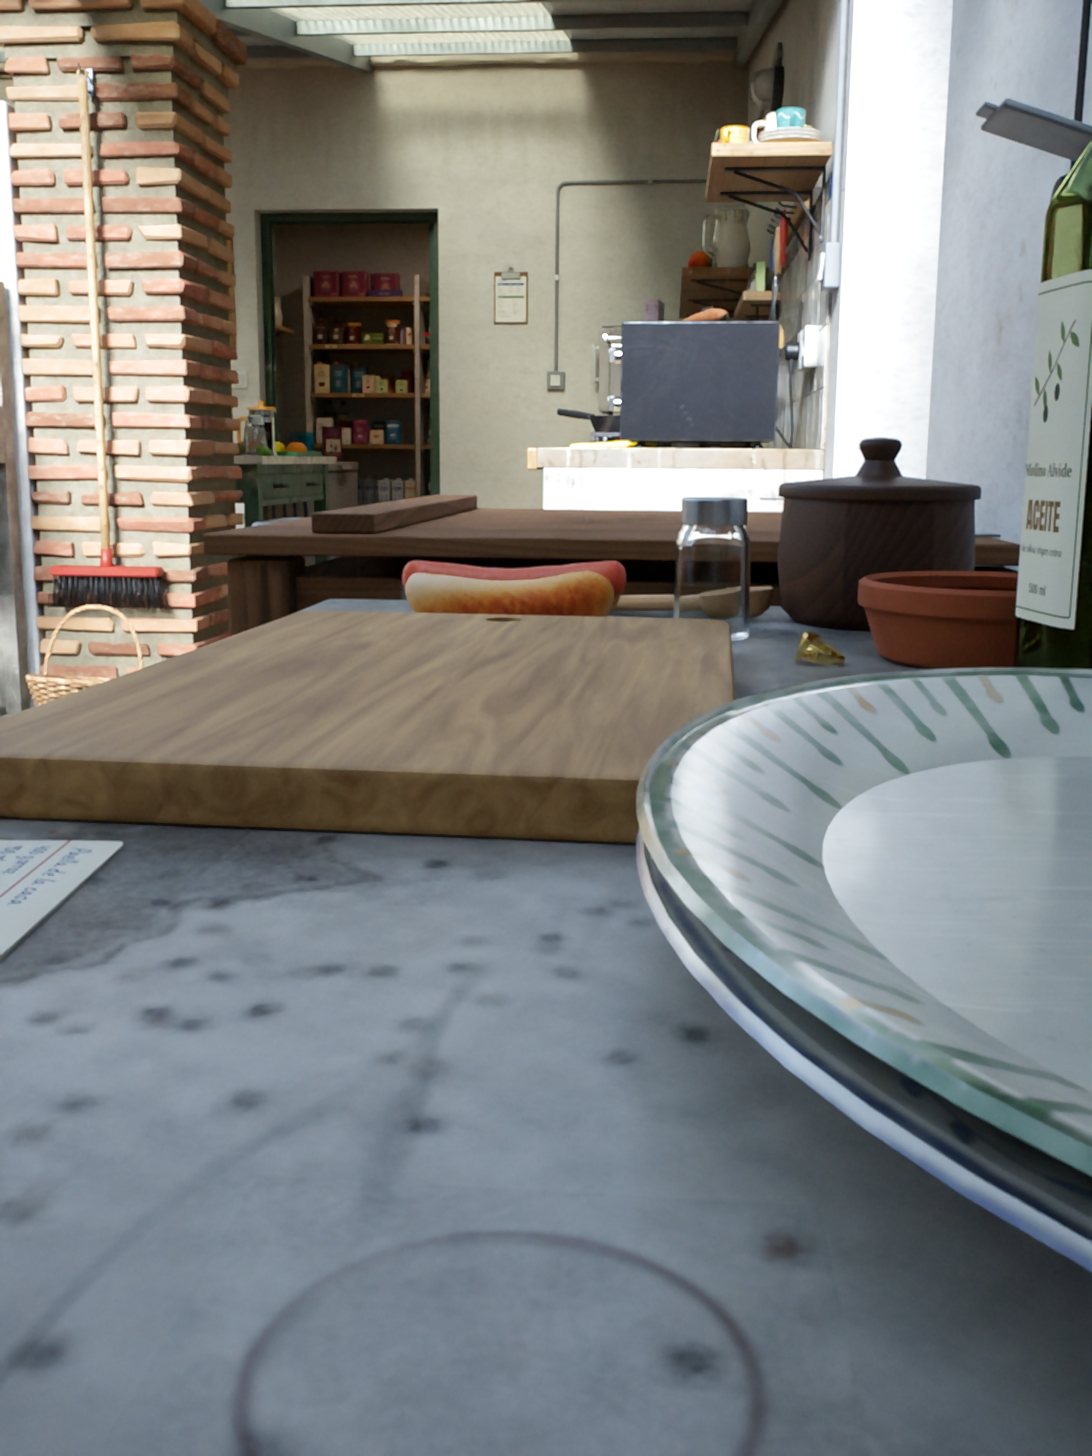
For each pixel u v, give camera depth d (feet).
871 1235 0.572
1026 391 4.091
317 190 21.720
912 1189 0.609
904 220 8.576
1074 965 0.725
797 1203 0.596
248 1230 0.572
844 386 8.787
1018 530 4.145
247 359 22.294
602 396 20.025
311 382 28.966
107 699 1.476
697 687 1.584
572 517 4.611
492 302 21.789
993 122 3.102
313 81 21.429
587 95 21.108
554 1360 0.491
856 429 8.828
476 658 1.800
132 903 0.989
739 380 9.392
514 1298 0.527
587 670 1.706
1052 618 1.731
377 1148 0.641
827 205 9.312
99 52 11.212
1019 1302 0.527
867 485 2.532
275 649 1.870
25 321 11.691
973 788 1.117
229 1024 0.780
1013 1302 0.527
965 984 0.697
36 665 12.192
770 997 0.626
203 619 12.173
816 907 0.768
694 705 1.468
